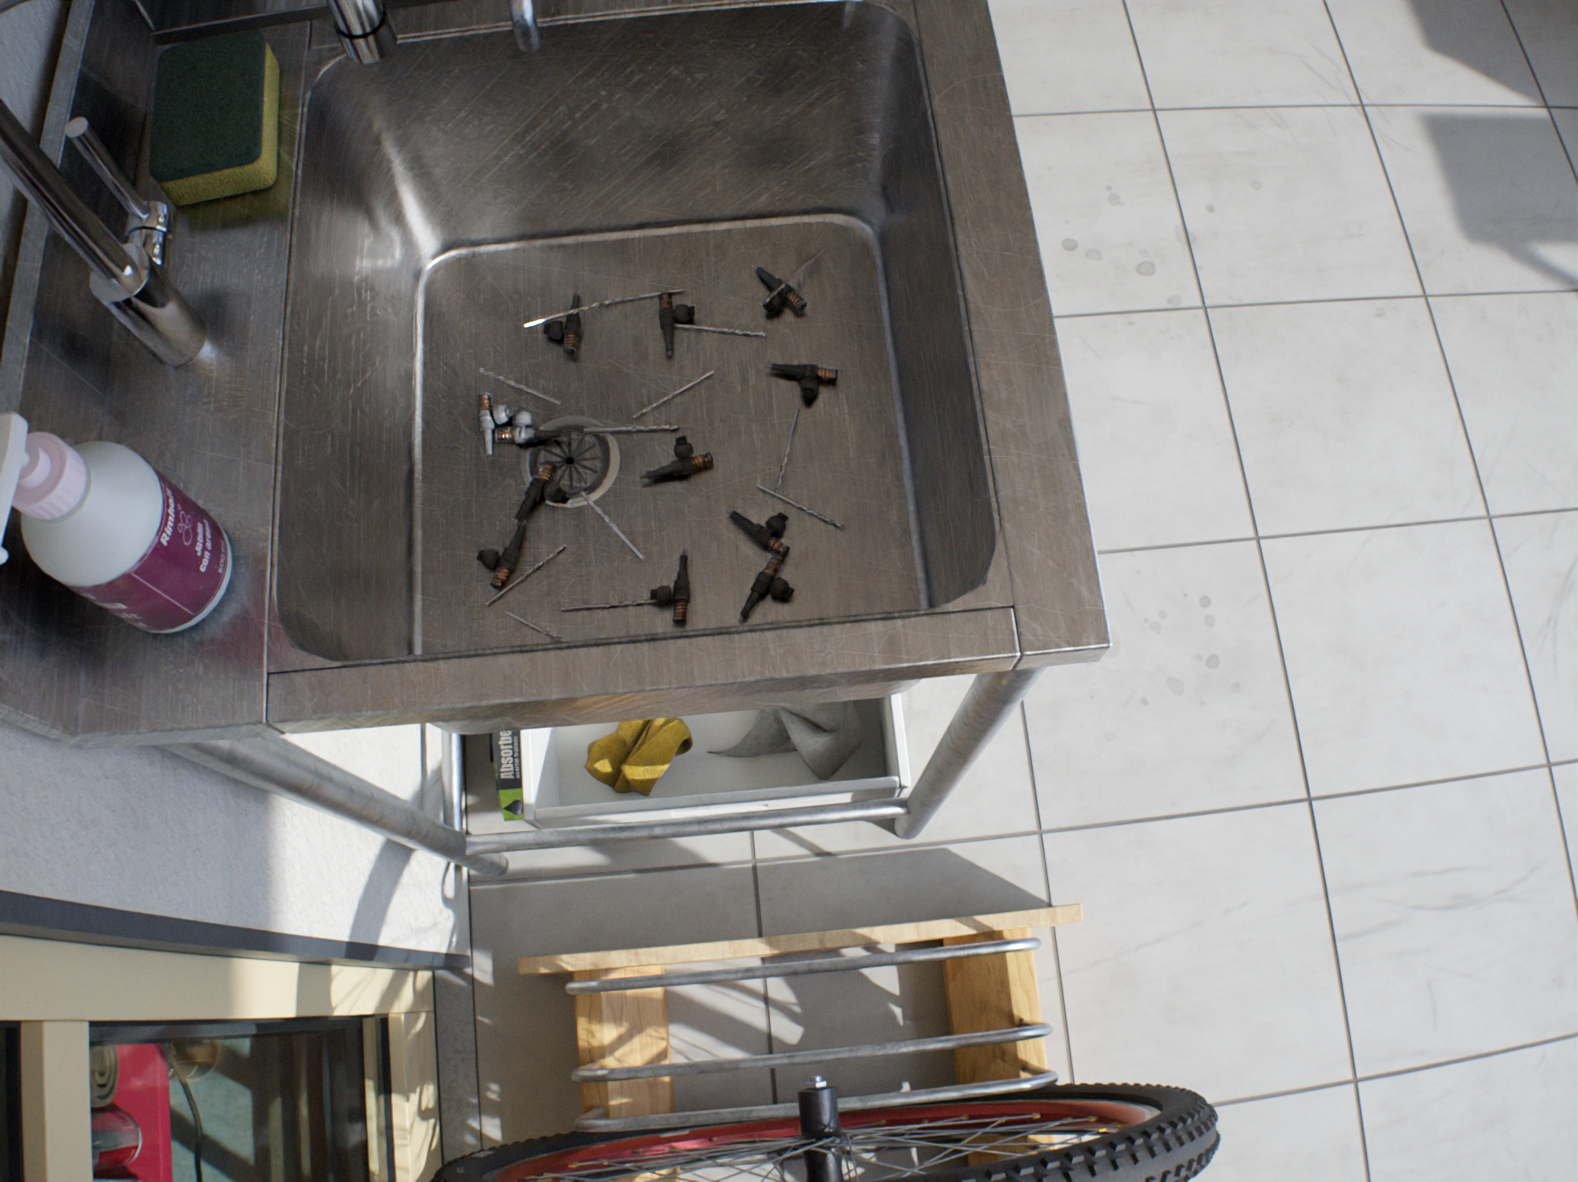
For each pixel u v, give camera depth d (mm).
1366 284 1690
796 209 919
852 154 860
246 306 662
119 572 525
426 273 912
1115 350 1656
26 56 610
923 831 1464
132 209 605
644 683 598
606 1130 1130
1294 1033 1387
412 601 832
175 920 723
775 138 842
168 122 664
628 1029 1332
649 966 1371
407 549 836
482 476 864
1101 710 1507
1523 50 1833
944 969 1397
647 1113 1313
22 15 604
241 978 905
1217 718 1503
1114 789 1477
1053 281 1688
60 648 581
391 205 840
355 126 765
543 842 1255
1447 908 1428
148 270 590
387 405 821
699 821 1261
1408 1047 1379
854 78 790
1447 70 1813
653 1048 1342
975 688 774
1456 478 1600
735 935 1428
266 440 638
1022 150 1755
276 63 705
